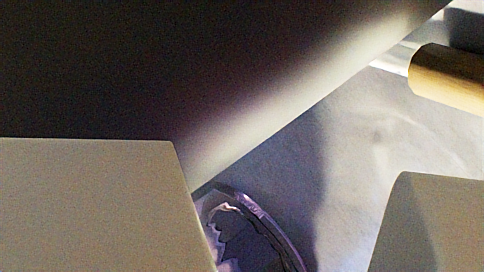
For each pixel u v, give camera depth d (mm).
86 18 253
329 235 529
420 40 405
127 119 264
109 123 262
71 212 81
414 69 388
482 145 412
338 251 531
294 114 314
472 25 381
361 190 487
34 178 84
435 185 92
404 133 442
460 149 423
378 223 492
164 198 84
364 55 316
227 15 270
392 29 316
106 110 260
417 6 317
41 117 252
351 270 531
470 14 379
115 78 259
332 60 303
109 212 81
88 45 254
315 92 311
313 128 488
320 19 289
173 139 276
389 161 460
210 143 287
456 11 383
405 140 445
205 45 269
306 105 315
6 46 246
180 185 86
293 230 551
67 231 79
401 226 93
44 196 82
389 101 438
